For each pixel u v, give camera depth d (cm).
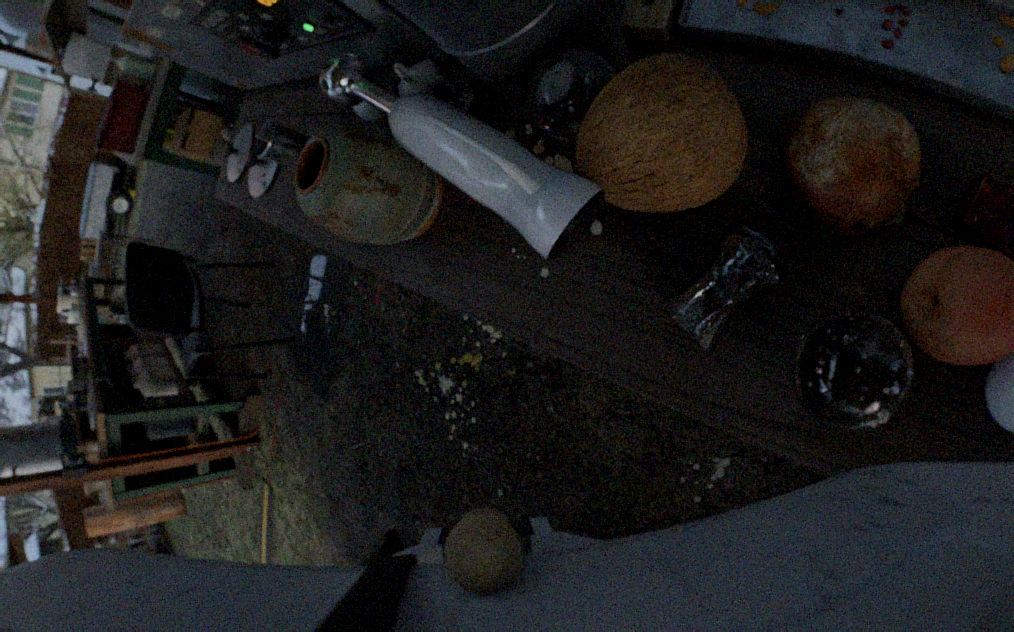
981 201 16.1
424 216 37.9
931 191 19.6
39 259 454.5
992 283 13.1
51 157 425.6
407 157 33.4
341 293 160.3
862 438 22.2
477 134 25.9
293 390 180.6
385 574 5.0
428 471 135.3
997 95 15.8
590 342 32.6
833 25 21.7
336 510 164.4
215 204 251.5
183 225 299.8
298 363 177.8
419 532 138.1
